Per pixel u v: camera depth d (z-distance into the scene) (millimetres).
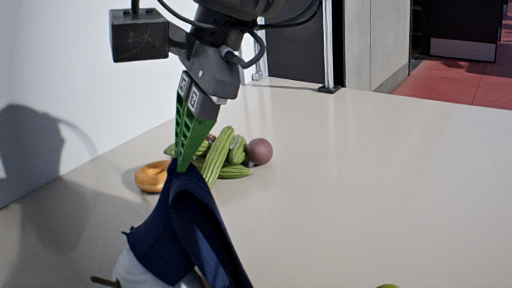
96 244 440
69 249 410
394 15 3025
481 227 542
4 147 464
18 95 501
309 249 502
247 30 300
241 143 734
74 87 639
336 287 431
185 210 309
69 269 370
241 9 276
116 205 548
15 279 300
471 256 480
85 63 664
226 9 277
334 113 1004
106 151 730
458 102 2937
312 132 889
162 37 244
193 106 286
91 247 430
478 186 657
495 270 447
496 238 513
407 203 616
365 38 2509
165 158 732
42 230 428
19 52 498
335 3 2141
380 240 524
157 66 875
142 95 834
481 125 920
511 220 552
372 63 2690
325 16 1105
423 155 780
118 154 726
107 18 709
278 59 1736
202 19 282
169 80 920
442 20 4179
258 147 696
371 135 876
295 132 888
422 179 689
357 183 679
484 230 534
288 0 1748
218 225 355
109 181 617
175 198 304
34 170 534
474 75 3644
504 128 898
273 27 323
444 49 4267
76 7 623
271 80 1280
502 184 658
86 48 663
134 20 226
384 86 2995
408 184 674
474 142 831
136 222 514
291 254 489
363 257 488
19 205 467
